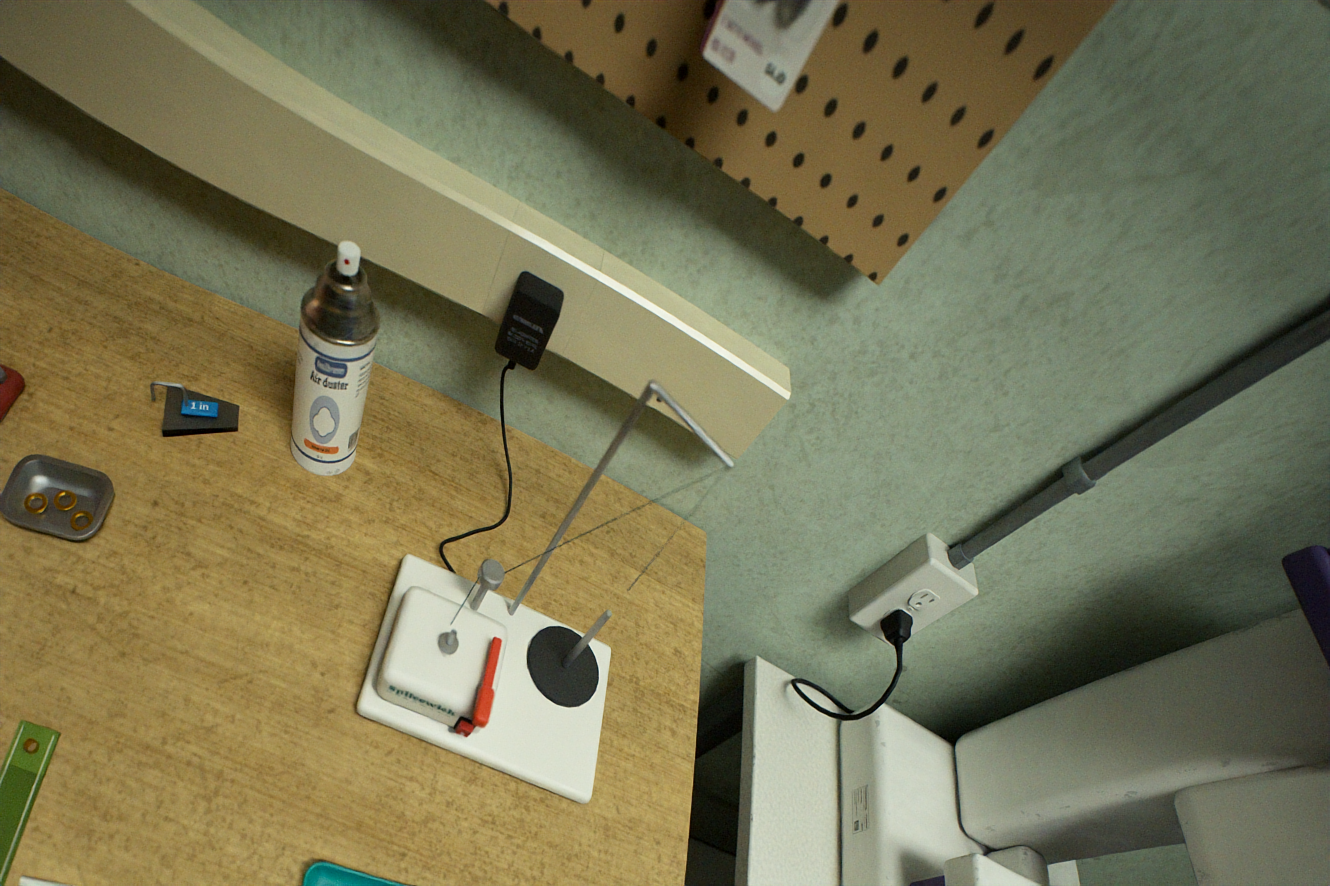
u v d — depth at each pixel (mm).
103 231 566
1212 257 410
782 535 701
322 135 432
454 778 530
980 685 807
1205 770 565
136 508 503
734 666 934
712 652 921
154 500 511
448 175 453
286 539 541
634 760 594
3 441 480
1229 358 451
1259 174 380
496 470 642
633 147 424
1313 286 416
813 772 839
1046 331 455
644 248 481
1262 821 529
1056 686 768
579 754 552
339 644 530
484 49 398
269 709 495
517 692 549
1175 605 627
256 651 504
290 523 547
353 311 434
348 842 486
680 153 420
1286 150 372
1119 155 379
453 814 521
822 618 794
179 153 462
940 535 632
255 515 538
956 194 403
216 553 516
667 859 576
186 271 585
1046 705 713
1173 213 396
